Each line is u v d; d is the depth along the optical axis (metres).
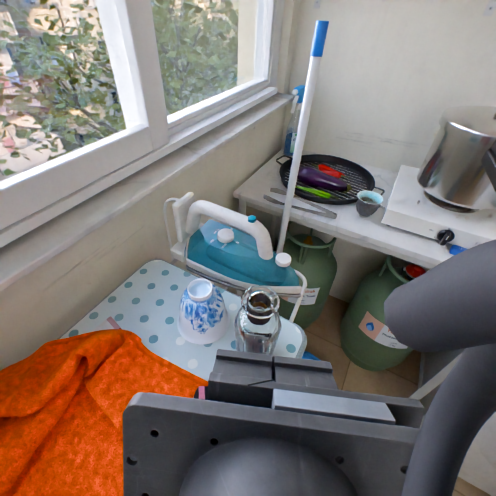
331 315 1.524
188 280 0.551
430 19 0.788
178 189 0.710
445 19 0.774
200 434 0.091
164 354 0.439
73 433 0.356
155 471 0.096
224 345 0.452
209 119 0.739
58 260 0.486
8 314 0.443
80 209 0.492
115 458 0.338
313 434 0.087
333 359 1.343
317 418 0.091
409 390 1.245
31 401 0.353
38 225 0.428
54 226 0.456
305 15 0.925
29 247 0.419
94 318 0.485
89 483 0.321
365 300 1.103
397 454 0.086
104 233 0.553
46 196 0.428
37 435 0.337
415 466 0.053
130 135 0.523
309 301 1.232
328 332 1.448
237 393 0.105
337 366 1.318
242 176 1.007
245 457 0.084
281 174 0.985
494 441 0.809
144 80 0.506
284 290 0.529
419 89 0.888
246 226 0.488
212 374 0.109
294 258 1.167
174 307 0.504
